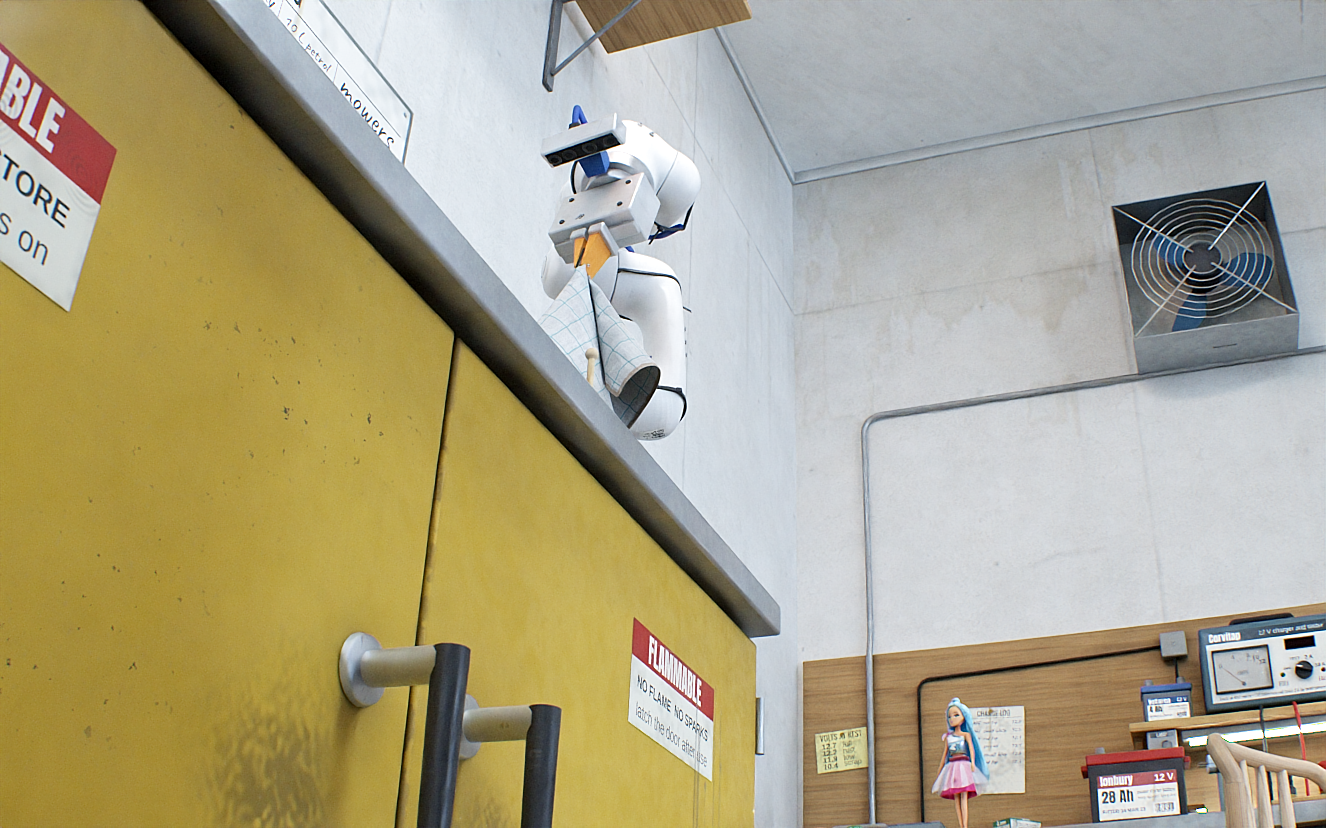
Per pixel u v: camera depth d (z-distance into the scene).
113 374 0.578
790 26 3.581
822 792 3.188
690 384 2.914
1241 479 3.168
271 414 0.687
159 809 0.561
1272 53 3.529
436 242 0.836
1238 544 3.098
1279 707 2.652
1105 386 3.425
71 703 0.524
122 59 0.607
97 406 0.566
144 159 0.616
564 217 1.384
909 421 3.597
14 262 0.528
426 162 1.930
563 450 1.028
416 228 0.815
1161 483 3.245
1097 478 3.317
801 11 3.529
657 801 1.099
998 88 3.750
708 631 1.280
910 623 3.330
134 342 0.594
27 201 0.538
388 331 0.810
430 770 0.671
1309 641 2.710
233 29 0.663
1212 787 2.844
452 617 0.832
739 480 3.150
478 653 0.856
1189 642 3.017
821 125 3.936
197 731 0.595
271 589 0.665
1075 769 2.985
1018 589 3.263
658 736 1.121
